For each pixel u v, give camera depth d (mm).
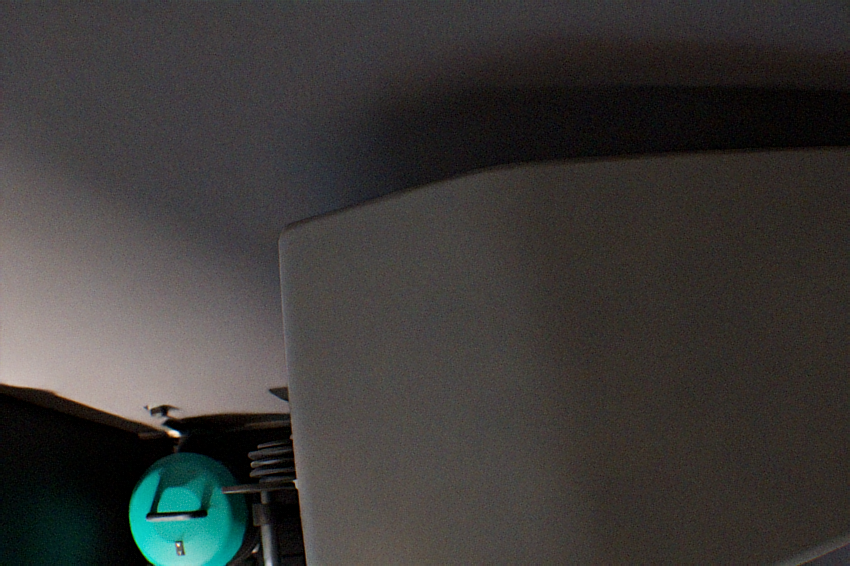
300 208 508
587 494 232
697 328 263
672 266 276
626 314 264
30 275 533
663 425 245
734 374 255
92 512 1254
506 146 462
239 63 325
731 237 284
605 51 362
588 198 288
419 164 470
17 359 792
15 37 260
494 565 231
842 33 352
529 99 405
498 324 265
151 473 1336
